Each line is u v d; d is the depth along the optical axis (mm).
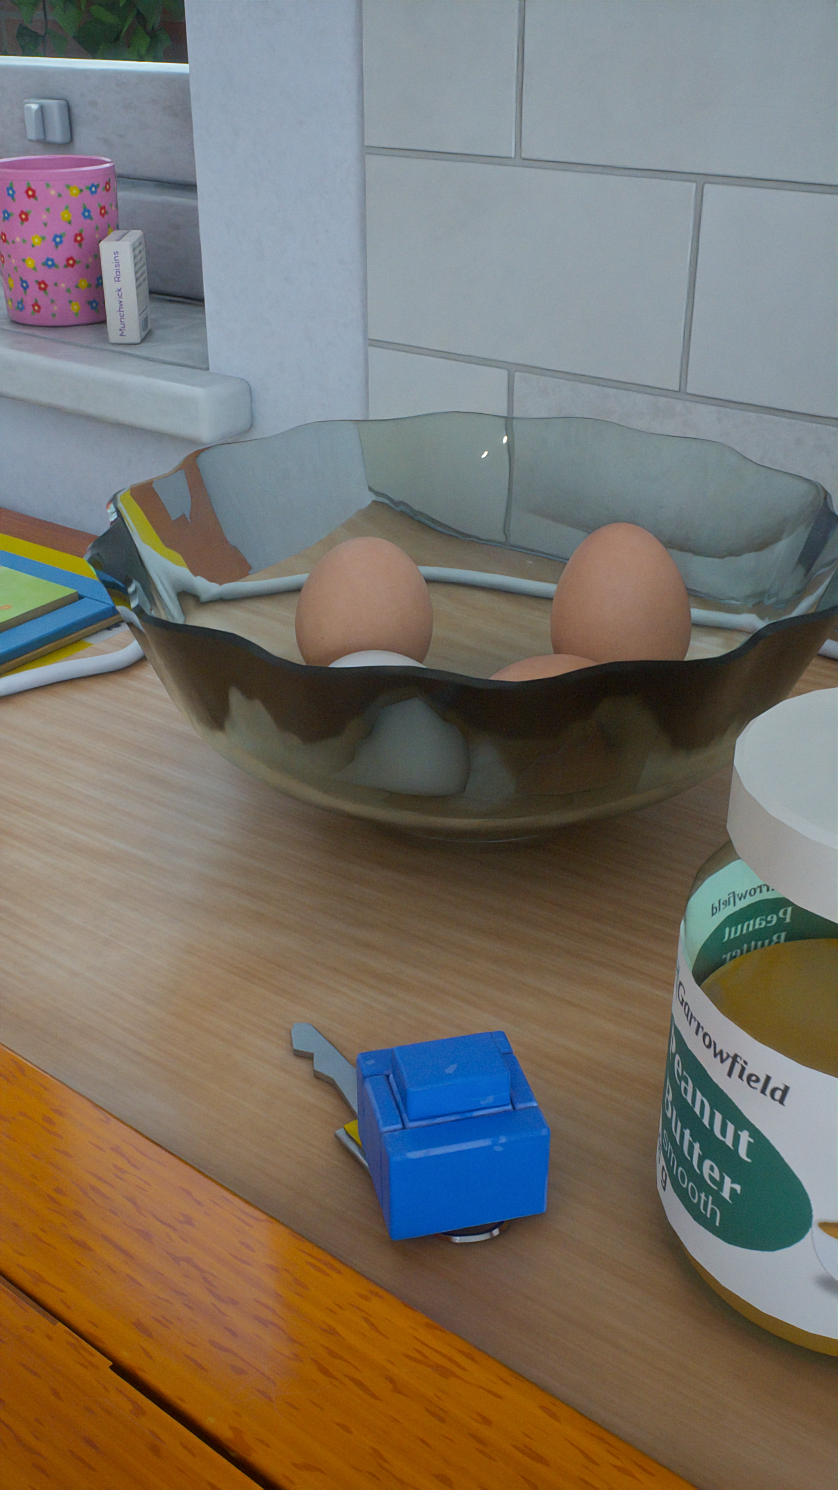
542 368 576
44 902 388
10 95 882
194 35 619
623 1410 252
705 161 504
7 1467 222
